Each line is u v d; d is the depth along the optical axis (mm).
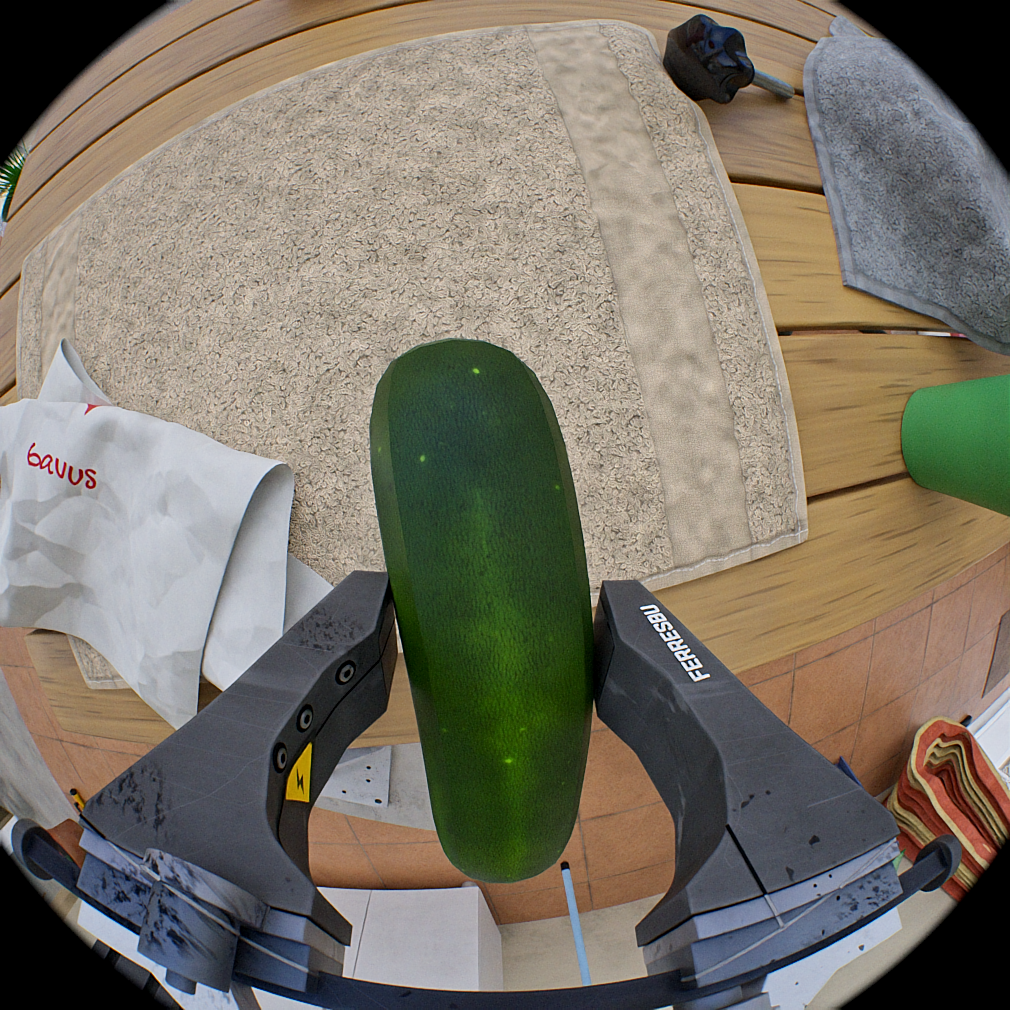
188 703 181
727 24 157
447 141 169
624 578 199
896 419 197
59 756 1026
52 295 166
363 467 189
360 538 193
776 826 52
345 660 85
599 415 189
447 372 98
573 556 99
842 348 191
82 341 173
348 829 1055
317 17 152
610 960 909
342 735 89
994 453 123
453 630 91
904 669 1058
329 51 159
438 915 933
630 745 96
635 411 189
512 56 161
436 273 179
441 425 94
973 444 138
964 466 147
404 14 156
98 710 207
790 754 64
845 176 171
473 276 179
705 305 183
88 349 174
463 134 169
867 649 1035
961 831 593
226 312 177
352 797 502
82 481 166
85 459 163
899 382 194
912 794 886
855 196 174
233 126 161
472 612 90
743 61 124
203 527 162
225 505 162
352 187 171
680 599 205
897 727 1095
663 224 178
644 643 92
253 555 174
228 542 164
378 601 99
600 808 1063
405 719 209
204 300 175
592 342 185
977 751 809
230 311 177
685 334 185
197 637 170
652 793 1063
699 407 190
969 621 1057
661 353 186
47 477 153
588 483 193
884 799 1098
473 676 90
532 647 91
